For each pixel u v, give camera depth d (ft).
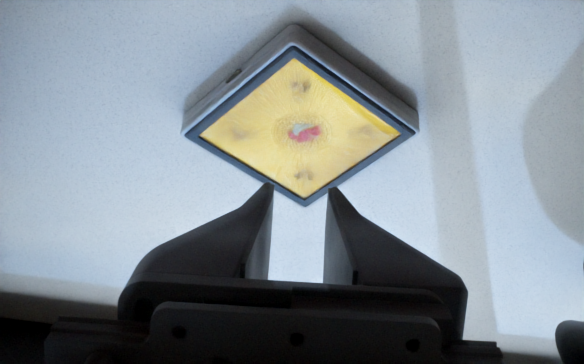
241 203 1.442
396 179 1.399
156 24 1.151
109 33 1.161
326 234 0.765
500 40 1.179
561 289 1.651
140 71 1.215
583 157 1.363
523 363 1.872
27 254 1.547
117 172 1.379
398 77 1.229
